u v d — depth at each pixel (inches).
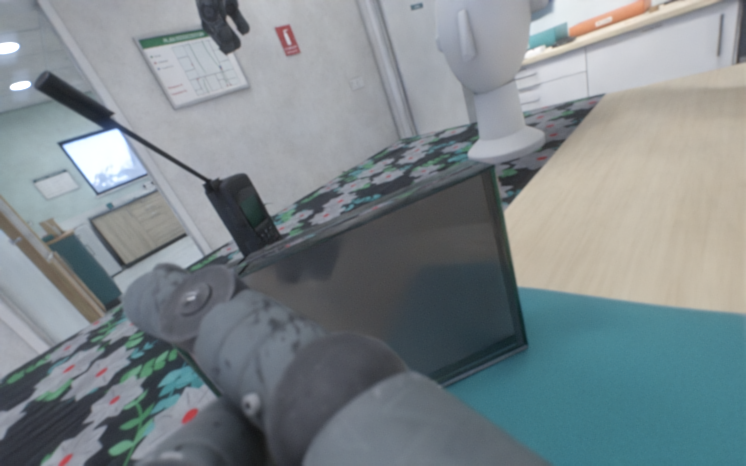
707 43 52.41
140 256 206.23
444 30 16.50
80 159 201.58
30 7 62.47
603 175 13.36
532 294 8.95
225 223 13.60
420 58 125.96
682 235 8.87
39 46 126.23
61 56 141.25
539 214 12.52
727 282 7.17
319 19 103.27
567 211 11.99
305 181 104.23
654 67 57.82
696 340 6.31
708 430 5.07
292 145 100.10
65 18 64.06
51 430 11.67
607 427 5.59
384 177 25.84
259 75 91.41
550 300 8.53
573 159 15.82
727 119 13.69
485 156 19.38
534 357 7.25
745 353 5.81
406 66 121.55
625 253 9.06
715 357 5.93
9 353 62.28
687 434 5.12
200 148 82.45
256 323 2.09
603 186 12.61
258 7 89.79
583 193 12.69
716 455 4.78
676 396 5.62
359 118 117.69
